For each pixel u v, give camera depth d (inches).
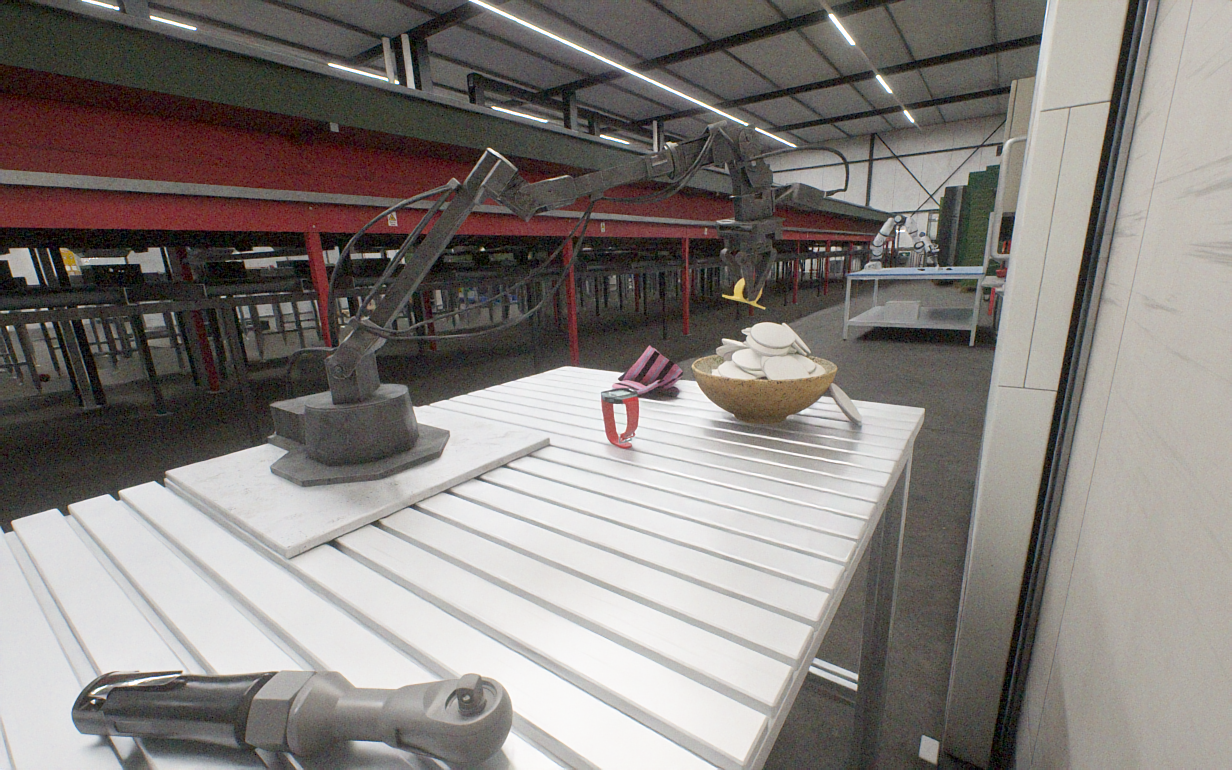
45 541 20.76
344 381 25.13
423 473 24.88
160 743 11.62
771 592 16.00
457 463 25.96
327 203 119.68
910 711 47.11
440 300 482.98
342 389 25.20
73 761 11.27
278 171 112.27
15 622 15.92
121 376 218.05
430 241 25.18
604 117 691.65
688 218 256.35
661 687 12.63
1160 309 19.57
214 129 102.53
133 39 79.99
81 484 105.84
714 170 235.87
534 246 306.21
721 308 398.93
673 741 11.74
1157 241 21.26
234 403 166.34
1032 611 37.16
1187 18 21.64
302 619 15.56
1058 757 25.15
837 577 16.62
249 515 21.26
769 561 17.60
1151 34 27.68
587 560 18.06
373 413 25.37
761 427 31.39
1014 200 87.73
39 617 16.11
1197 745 12.11
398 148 129.51
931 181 888.04
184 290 108.37
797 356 32.51
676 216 246.91
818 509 21.31
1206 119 17.62
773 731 12.21
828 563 17.36
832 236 471.24
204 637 14.95
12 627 15.69
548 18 435.61
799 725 46.13
